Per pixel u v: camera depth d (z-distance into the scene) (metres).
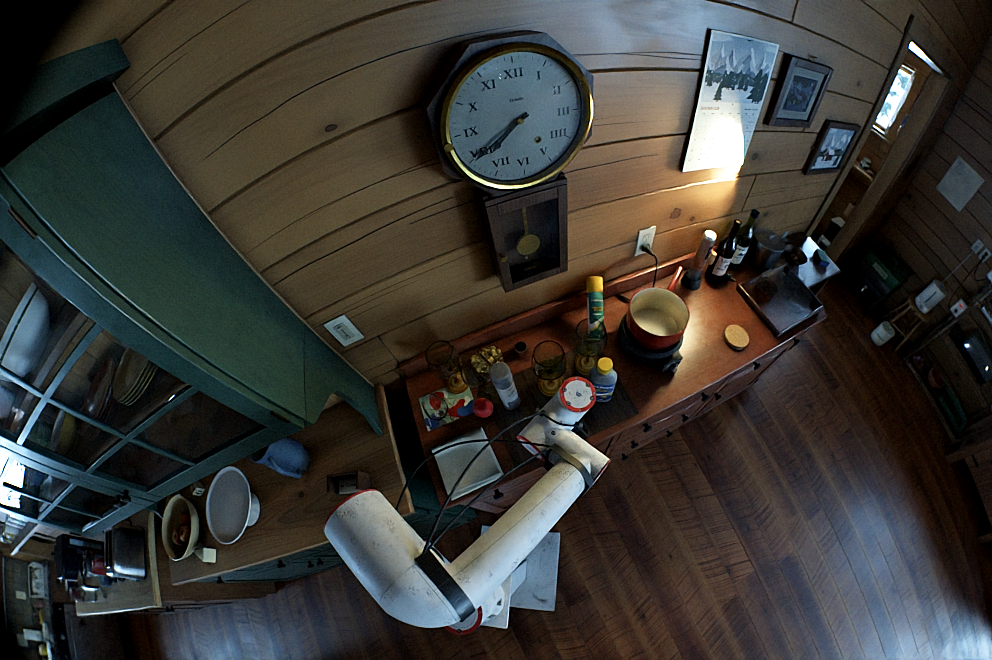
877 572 1.277
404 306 0.862
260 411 0.473
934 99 0.734
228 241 0.448
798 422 1.815
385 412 1.028
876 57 0.515
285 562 0.965
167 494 0.489
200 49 0.174
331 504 0.885
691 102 0.634
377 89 0.397
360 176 0.519
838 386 1.904
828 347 2.057
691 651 1.276
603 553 1.572
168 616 1.174
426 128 0.501
